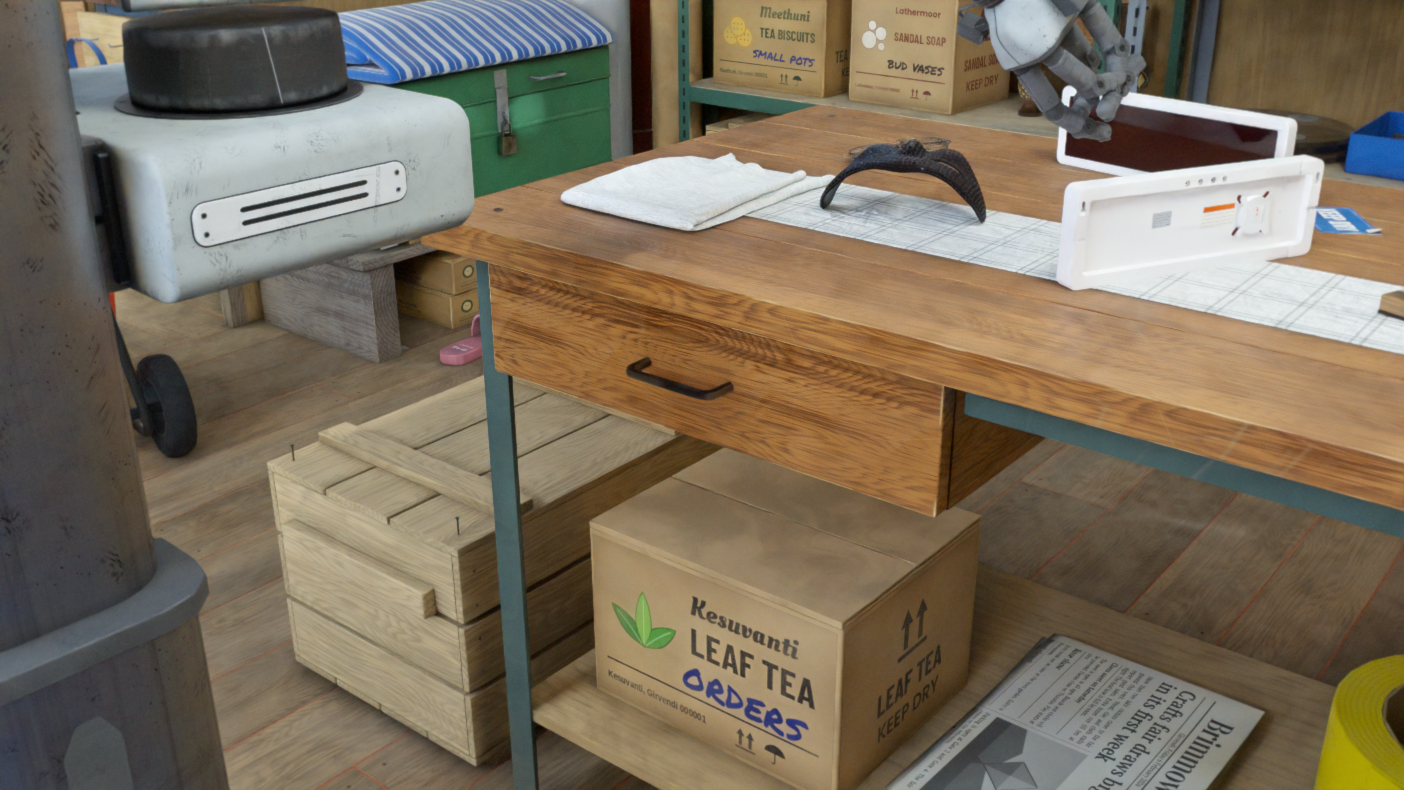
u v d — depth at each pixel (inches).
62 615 30.99
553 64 134.25
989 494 101.43
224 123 32.78
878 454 46.08
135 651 31.53
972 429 46.46
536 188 60.36
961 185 53.43
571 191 57.43
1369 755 52.69
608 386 53.55
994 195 58.88
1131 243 47.55
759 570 59.21
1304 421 36.77
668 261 50.29
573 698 66.46
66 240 28.99
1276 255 50.15
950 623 63.84
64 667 30.18
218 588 89.44
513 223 55.12
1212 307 45.19
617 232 53.84
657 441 77.58
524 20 132.34
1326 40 119.44
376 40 119.80
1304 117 117.51
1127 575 90.47
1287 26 121.14
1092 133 46.62
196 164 30.35
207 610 86.94
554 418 80.61
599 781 71.37
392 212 34.54
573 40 132.90
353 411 116.19
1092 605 74.04
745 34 140.24
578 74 137.31
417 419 80.57
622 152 156.50
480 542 67.38
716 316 47.85
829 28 134.49
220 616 86.29
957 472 46.35
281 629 84.89
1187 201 47.87
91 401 30.29
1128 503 99.97
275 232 32.16
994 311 45.07
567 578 73.44
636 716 65.10
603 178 58.92
